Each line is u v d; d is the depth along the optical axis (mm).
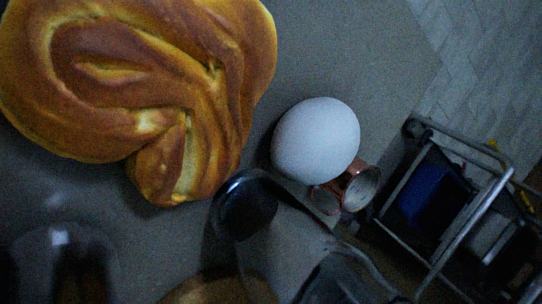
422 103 2035
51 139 160
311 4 249
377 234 2024
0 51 141
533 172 3700
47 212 216
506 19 2097
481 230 1647
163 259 283
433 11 1720
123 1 151
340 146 241
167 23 161
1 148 188
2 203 200
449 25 1837
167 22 161
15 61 141
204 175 214
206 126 197
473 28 1963
